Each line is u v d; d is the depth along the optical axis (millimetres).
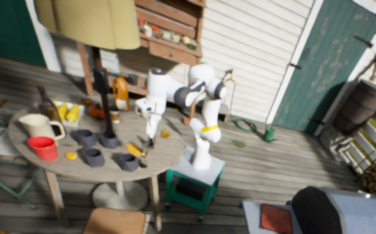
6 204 1621
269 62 3373
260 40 3126
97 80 1204
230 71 3338
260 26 2993
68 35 924
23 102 2362
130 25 1024
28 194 1726
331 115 4333
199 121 1568
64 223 1608
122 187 1855
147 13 2652
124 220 1310
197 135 1610
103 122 1507
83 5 868
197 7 2696
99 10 897
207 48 3082
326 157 4094
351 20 3117
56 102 1452
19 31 2598
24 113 1316
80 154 1256
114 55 2721
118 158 1336
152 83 948
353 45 3380
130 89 2835
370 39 3358
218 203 2366
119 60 2996
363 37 3318
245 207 1190
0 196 1644
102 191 1893
